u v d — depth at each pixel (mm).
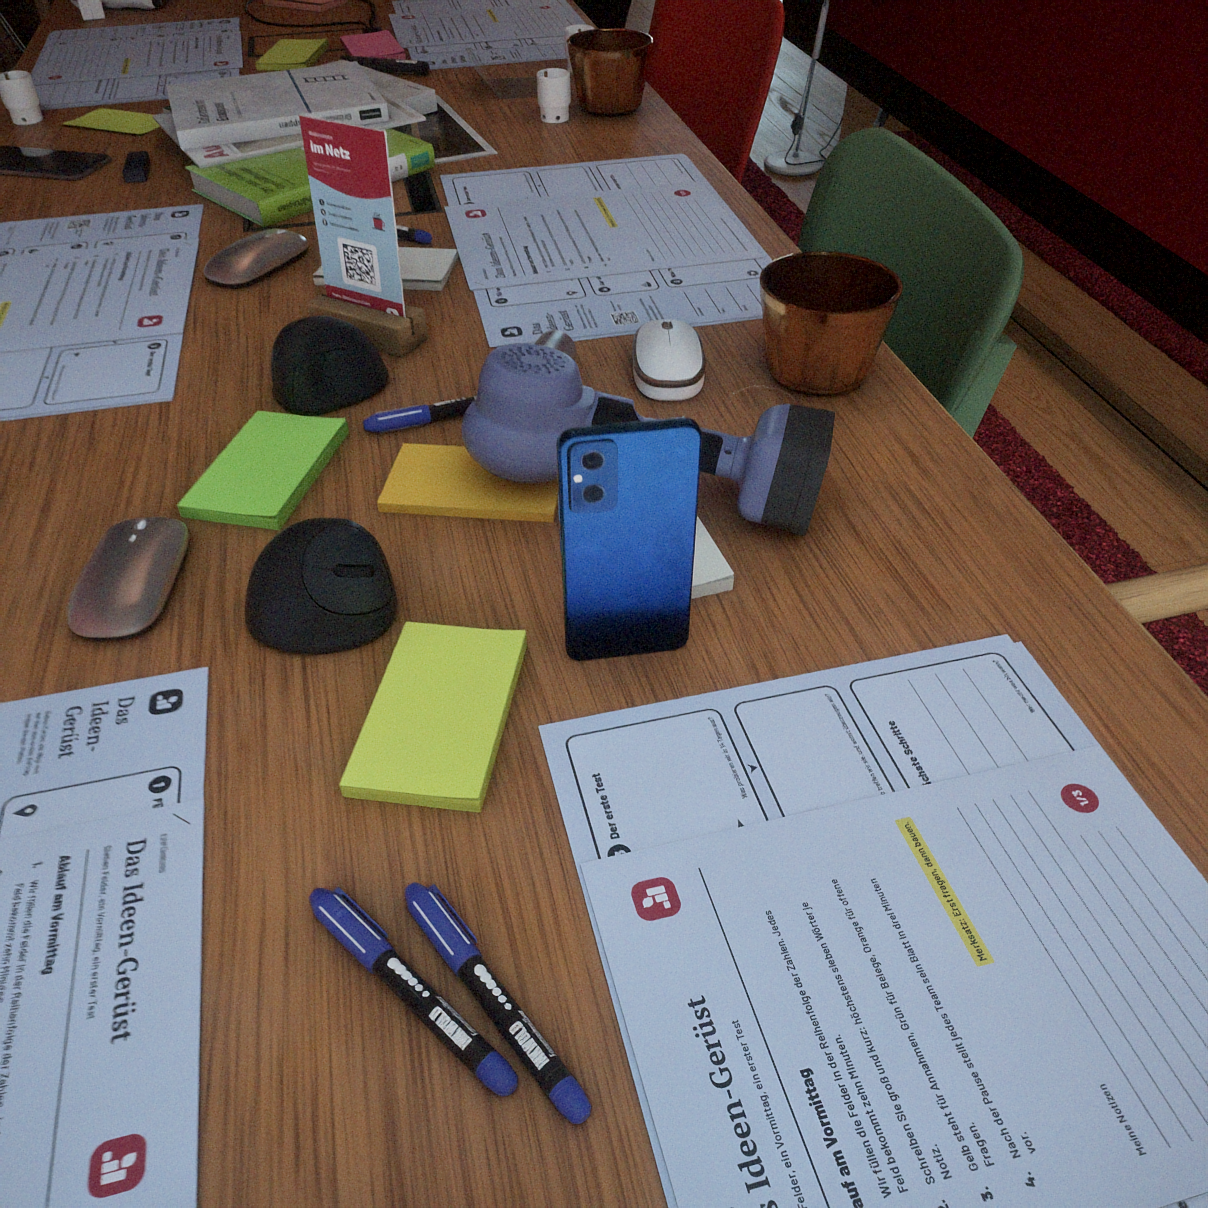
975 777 562
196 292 1004
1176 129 1791
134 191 1196
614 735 587
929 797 552
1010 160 2260
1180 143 1787
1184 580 741
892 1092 440
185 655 639
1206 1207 407
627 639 624
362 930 484
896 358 898
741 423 825
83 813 551
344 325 828
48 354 916
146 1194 413
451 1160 423
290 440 794
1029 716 595
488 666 614
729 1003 469
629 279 1013
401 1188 416
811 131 3508
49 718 601
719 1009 467
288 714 603
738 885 514
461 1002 473
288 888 518
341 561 618
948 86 2432
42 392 868
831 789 558
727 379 875
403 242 1085
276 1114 438
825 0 2854
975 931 494
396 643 645
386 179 830
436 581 688
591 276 1017
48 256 1064
